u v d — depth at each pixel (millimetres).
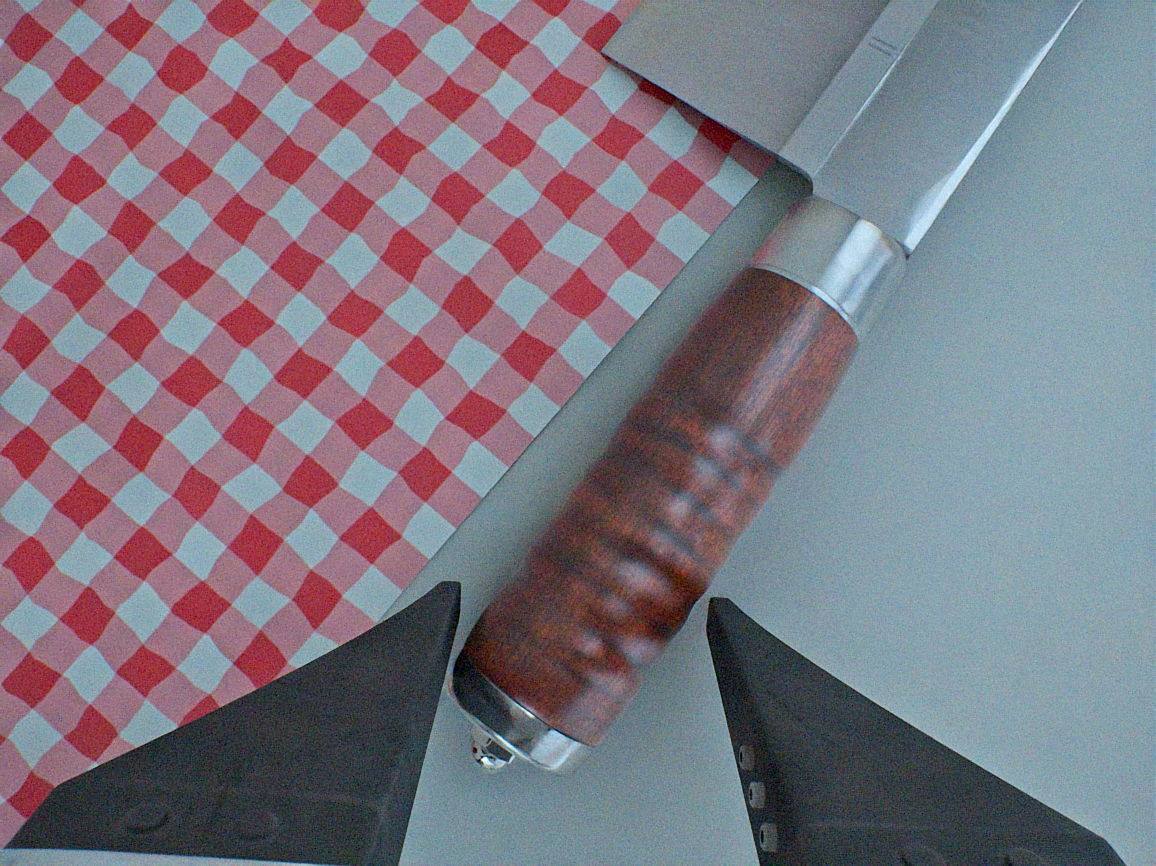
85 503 192
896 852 107
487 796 186
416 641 154
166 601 190
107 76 204
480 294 196
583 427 195
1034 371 196
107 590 190
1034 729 187
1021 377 196
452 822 185
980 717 187
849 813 114
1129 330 197
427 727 144
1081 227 200
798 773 123
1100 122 203
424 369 195
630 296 196
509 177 200
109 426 194
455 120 201
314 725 125
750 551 191
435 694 152
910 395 195
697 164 201
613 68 204
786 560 191
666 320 197
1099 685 188
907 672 188
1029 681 188
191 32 203
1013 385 195
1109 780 185
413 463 193
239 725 124
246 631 189
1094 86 204
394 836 117
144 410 195
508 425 194
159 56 204
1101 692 188
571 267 197
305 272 198
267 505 192
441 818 185
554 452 194
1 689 188
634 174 201
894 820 113
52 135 202
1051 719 187
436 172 199
